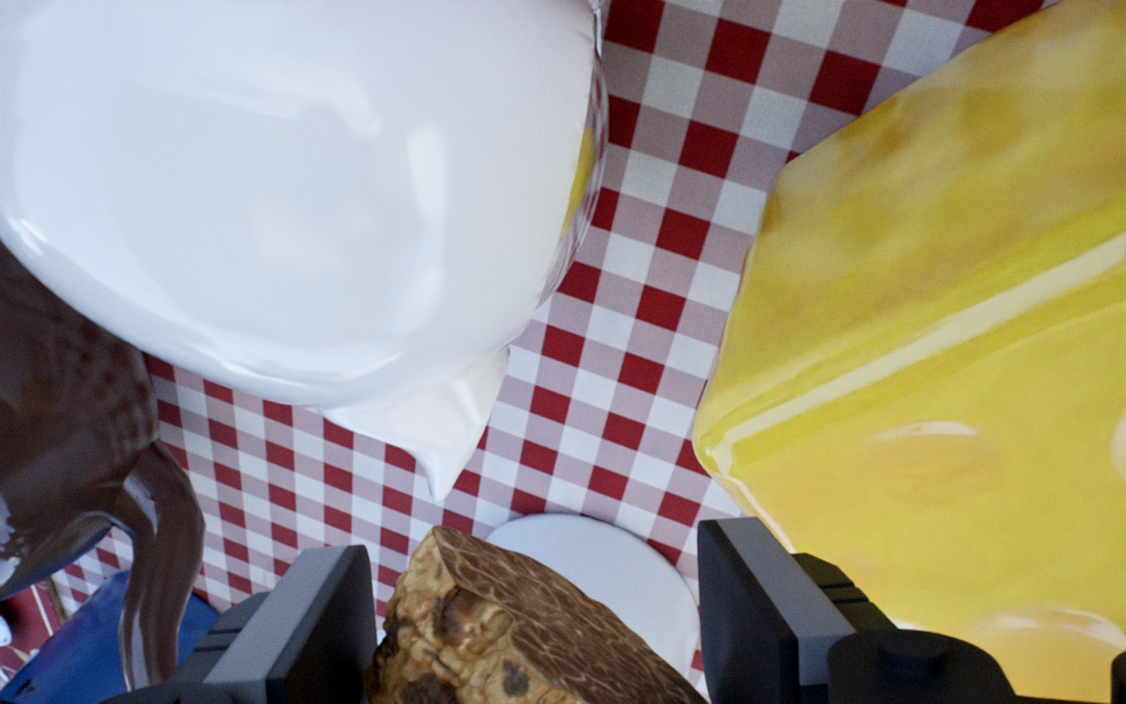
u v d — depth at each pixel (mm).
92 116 140
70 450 283
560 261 181
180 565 303
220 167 141
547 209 163
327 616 87
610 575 298
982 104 154
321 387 169
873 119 188
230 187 142
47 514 284
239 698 72
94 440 289
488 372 190
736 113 216
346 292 151
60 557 304
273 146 140
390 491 345
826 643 74
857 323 128
